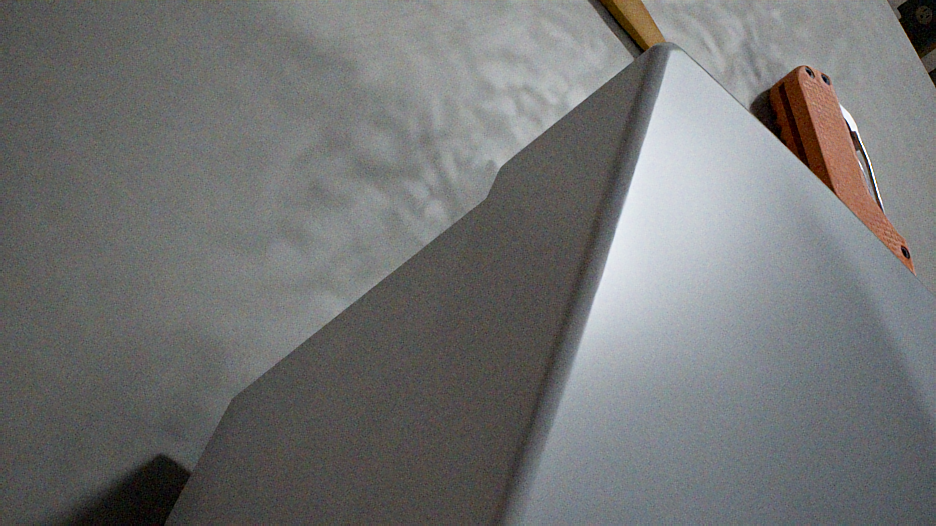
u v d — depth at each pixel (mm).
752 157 114
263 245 208
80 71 200
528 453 79
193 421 184
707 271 100
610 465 83
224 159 211
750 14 364
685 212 102
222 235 204
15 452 163
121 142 199
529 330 92
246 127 218
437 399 99
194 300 194
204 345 192
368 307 145
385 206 230
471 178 249
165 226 197
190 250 198
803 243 112
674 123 108
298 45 236
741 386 96
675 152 105
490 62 270
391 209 231
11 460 162
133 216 194
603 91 117
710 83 115
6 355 169
